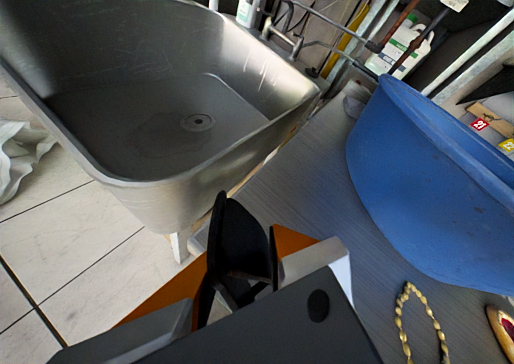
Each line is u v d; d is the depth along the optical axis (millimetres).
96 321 431
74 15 338
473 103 491
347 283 56
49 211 520
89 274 476
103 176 129
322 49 1992
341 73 2008
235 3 1384
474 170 112
